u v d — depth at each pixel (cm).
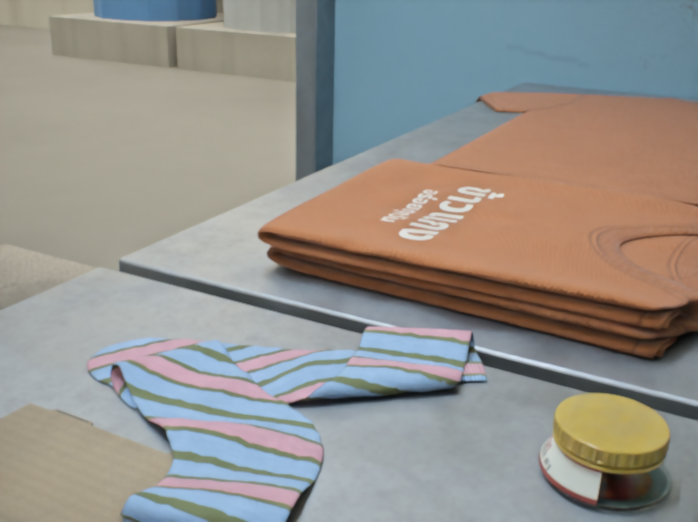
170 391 49.6
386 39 184.4
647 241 70.3
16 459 43.4
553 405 50.4
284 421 47.5
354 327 61.8
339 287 66.8
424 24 179.1
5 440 45.0
